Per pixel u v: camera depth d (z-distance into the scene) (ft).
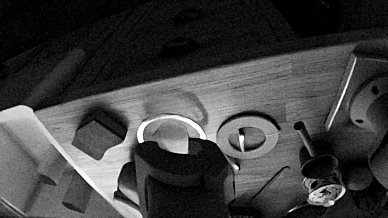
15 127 2.721
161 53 1.608
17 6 2.533
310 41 1.022
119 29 2.555
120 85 1.209
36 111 1.339
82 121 1.326
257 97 1.164
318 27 3.711
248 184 1.666
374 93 0.958
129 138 1.424
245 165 1.521
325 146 1.288
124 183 1.372
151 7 2.966
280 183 1.643
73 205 2.305
